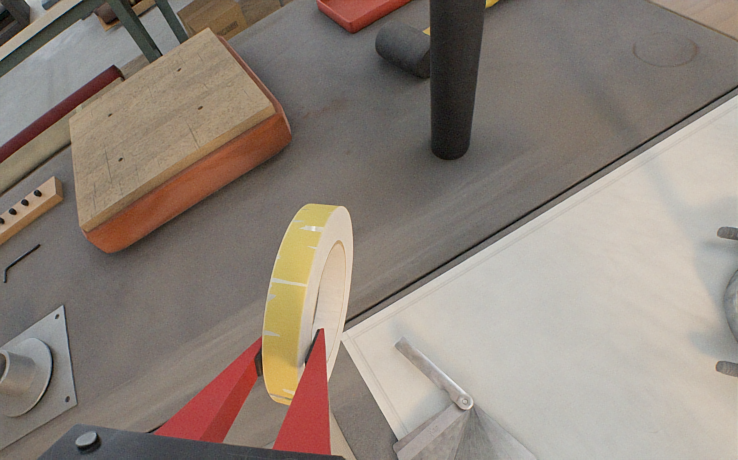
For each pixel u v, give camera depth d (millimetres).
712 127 379
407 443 353
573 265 373
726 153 364
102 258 612
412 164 490
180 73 626
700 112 391
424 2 623
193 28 1776
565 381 335
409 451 349
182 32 1691
